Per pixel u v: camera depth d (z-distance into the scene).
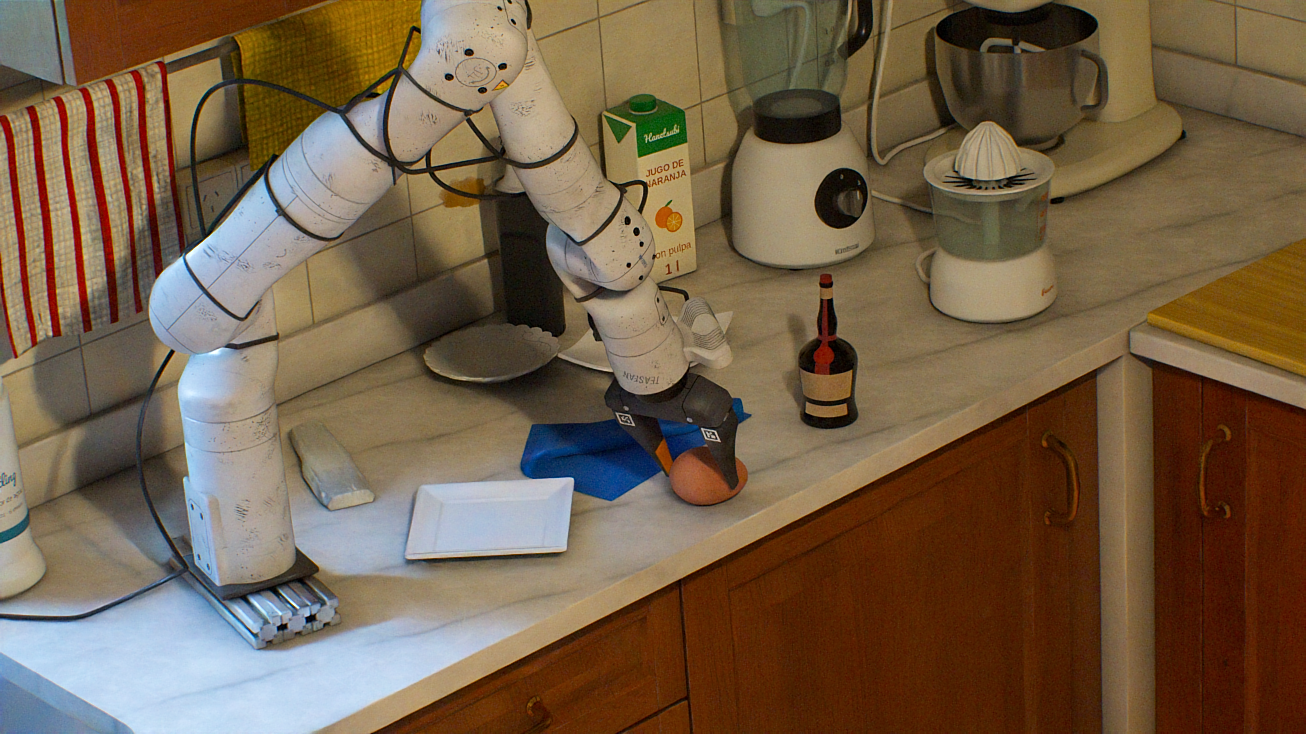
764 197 3.934
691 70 4.050
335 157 2.995
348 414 3.688
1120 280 3.870
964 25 4.209
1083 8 4.207
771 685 3.548
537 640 3.229
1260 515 3.754
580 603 3.257
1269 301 3.746
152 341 3.598
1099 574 3.905
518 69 2.918
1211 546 3.816
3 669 3.252
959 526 3.697
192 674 3.175
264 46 3.512
